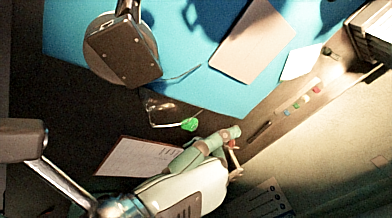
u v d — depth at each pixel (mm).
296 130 640
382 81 490
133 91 343
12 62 247
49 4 212
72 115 344
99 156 467
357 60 481
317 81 474
